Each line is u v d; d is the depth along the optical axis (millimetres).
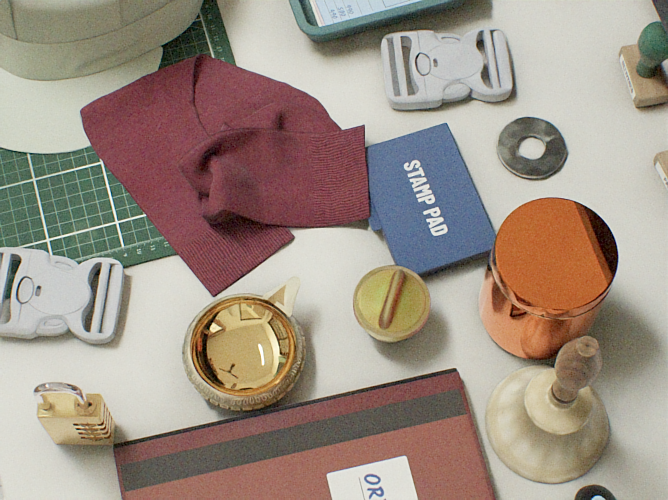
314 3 1039
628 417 916
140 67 1011
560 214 867
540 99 1015
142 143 991
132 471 880
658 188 986
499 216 976
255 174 970
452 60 1011
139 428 910
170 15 1000
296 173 982
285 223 965
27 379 923
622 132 1004
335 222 968
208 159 961
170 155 987
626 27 1041
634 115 1010
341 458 885
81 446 905
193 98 1005
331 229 971
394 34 1020
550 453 881
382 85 1019
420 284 912
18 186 979
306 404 902
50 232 965
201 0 1027
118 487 894
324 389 922
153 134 992
